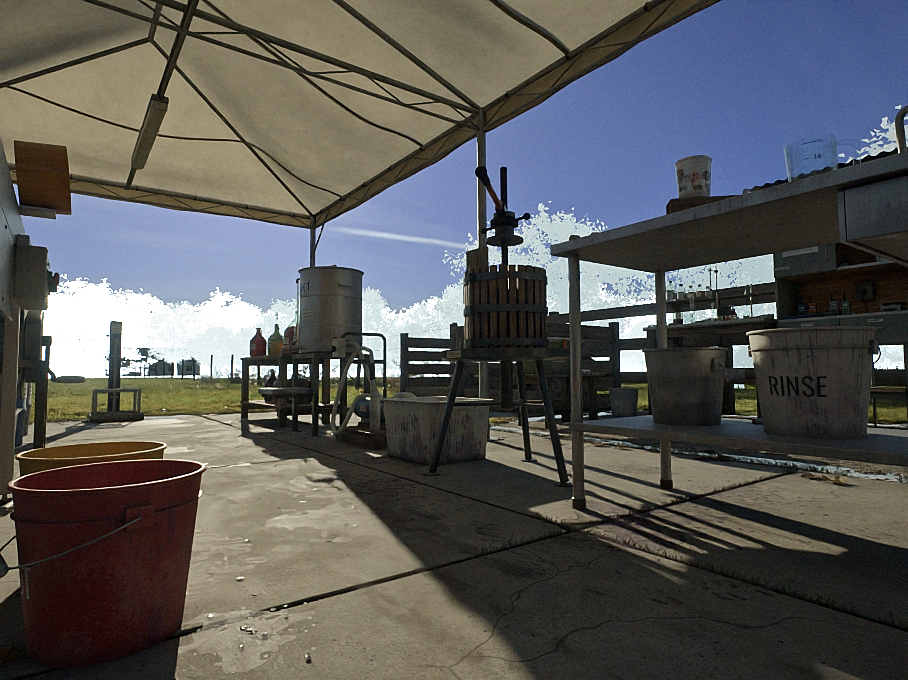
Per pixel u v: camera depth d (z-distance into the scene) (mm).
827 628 915
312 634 906
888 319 3737
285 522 1586
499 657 829
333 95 3788
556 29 2871
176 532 900
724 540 1390
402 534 1461
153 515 849
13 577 1170
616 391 5144
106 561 818
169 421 4979
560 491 1969
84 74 3986
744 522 1553
